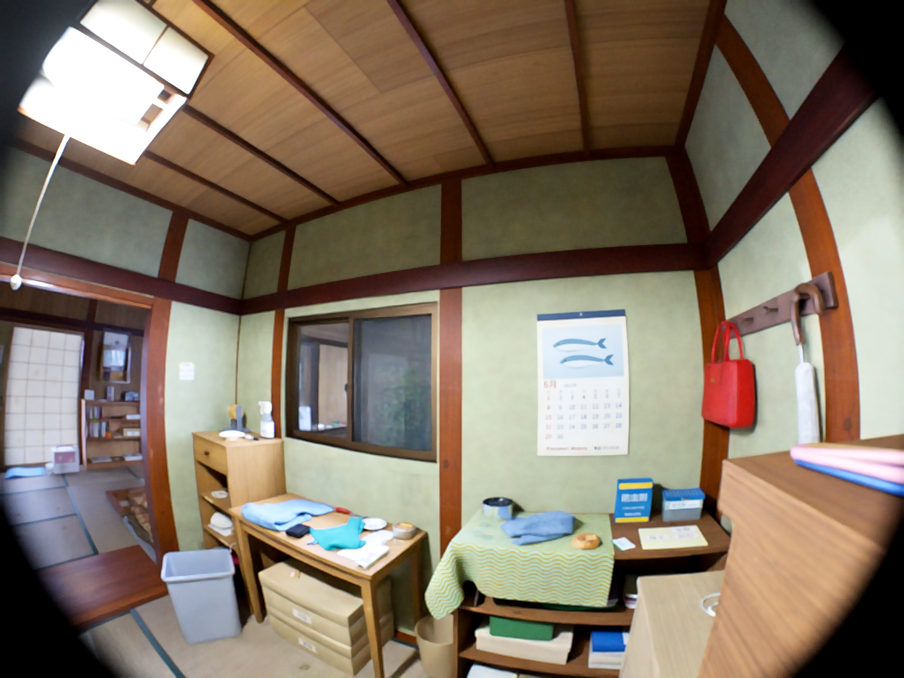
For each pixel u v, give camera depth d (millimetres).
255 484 1475
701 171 970
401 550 1129
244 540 1228
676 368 1076
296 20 626
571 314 1253
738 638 142
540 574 816
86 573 980
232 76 771
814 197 399
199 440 1469
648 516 932
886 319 264
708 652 175
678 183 1141
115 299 1191
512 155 1381
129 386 3227
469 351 1391
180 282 1585
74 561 1019
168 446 1412
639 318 1156
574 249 1286
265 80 830
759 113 503
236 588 1320
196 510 1488
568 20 639
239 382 1953
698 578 364
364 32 714
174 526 1311
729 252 870
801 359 468
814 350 455
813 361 458
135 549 1386
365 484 1485
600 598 732
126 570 1153
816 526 96
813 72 300
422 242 1551
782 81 386
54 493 1599
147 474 1268
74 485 1872
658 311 1130
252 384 1892
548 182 1364
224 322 1906
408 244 1579
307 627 1038
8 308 1761
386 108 1072
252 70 771
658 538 788
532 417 1257
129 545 1400
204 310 1756
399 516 1397
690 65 707
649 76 805
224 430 1682
